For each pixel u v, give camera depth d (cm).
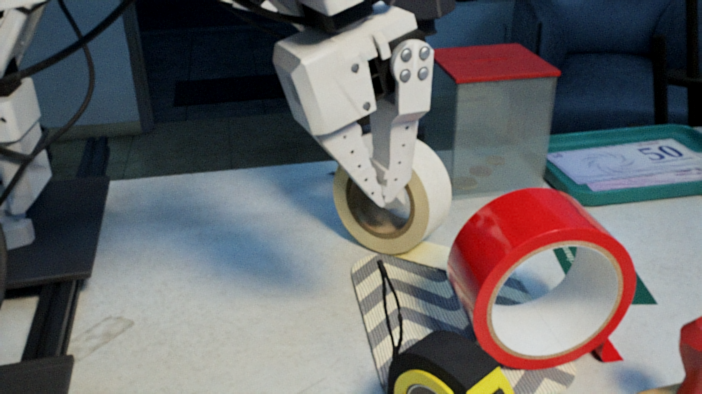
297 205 61.2
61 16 296.4
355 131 33.7
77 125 319.2
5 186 49.0
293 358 43.2
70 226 53.1
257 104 361.3
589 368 42.0
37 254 49.6
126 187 64.9
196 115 348.2
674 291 48.9
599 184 63.0
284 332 45.5
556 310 43.9
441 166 51.5
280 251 54.4
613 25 264.0
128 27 305.1
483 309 38.5
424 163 50.3
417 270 51.3
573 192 59.9
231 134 325.1
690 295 48.5
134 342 44.8
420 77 32.7
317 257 53.6
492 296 38.2
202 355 43.6
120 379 41.8
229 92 377.5
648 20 263.6
